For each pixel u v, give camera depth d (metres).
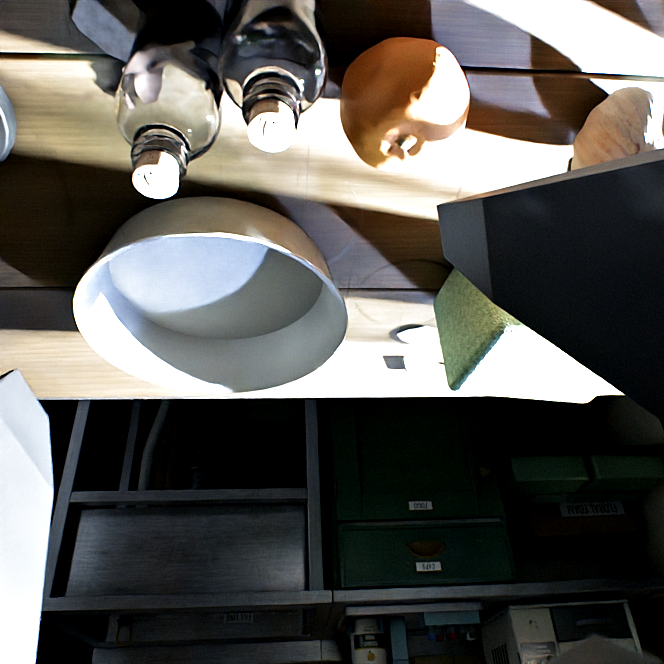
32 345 0.457
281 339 0.445
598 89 0.298
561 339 0.085
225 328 0.444
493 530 1.570
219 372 0.445
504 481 1.792
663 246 0.064
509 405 2.110
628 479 1.745
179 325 0.439
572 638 1.456
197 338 0.450
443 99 0.248
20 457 0.077
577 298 0.079
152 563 1.495
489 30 0.270
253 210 0.340
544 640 1.450
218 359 0.449
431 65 0.246
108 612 1.400
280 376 0.436
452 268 0.407
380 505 1.590
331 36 0.269
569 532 1.868
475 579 1.491
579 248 0.074
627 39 0.276
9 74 0.276
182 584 1.471
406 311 0.444
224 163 0.325
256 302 0.421
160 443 2.279
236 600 1.406
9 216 0.348
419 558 1.516
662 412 0.075
